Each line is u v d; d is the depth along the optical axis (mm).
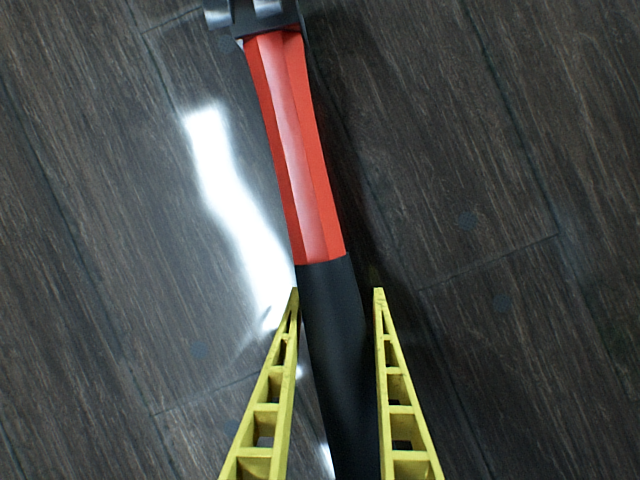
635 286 238
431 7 237
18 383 259
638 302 238
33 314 256
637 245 237
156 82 247
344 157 243
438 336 244
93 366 256
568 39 234
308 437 251
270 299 249
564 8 234
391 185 242
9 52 251
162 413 255
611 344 240
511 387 243
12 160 253
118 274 253
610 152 235
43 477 260
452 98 239
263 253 248
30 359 258
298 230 187
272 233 247
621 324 239
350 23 240
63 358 257
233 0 128
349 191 244
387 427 153
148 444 256
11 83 251
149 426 256
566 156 237
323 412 198
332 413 192
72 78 249
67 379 257
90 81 249
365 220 244
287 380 168
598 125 235
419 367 246
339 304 188
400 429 163
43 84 250
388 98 240
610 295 238
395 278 244
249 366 251
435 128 240
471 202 240
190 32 245
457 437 246
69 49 249
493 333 243
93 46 248
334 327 188
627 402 240
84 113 250
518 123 237
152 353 254
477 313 243
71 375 257
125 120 249
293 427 251
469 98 238
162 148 248
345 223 245
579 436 243
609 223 237
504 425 244
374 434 192
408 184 242
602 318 239
